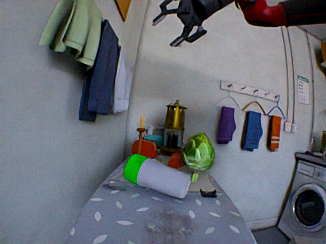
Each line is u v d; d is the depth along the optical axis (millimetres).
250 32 1077
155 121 1126
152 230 195
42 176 284
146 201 285
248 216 1116
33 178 251
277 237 908
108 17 502
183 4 270
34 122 256
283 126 1087
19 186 205
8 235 146
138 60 1119
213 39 1094
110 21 530
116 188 317
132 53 979
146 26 1110
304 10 186
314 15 177
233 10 1076
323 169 717
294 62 1064
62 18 216
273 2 892
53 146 331
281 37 1062
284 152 1091
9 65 164
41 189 276
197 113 1114
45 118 292
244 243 159
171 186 299
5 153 177
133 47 973
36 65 233
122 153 1089
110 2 474
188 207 275
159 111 1123
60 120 354
